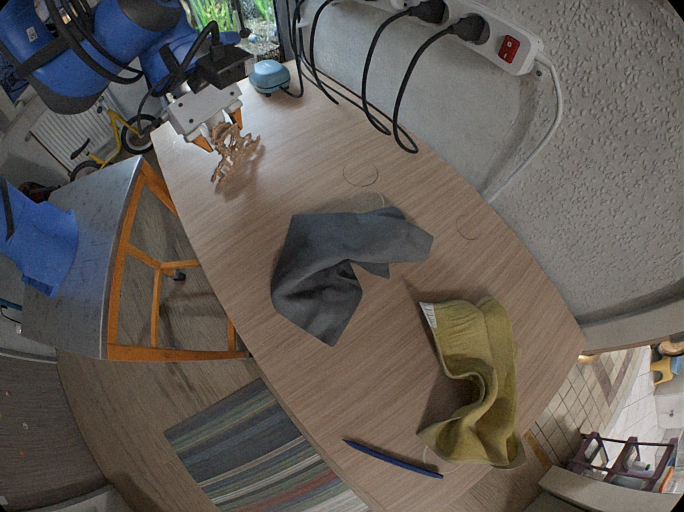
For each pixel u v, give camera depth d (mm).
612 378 852
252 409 896
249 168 369
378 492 218
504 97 230
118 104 1183
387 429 249
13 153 621
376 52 343
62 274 280
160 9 117
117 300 312
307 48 474
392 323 292
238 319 292
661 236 118
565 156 206
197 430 845
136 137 1466
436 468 227
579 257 254
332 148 382
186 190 358
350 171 366
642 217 138
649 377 780
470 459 201
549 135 197
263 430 866
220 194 353
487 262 318
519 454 205
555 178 236
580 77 129
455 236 331
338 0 284
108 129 1199
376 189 355
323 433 247
